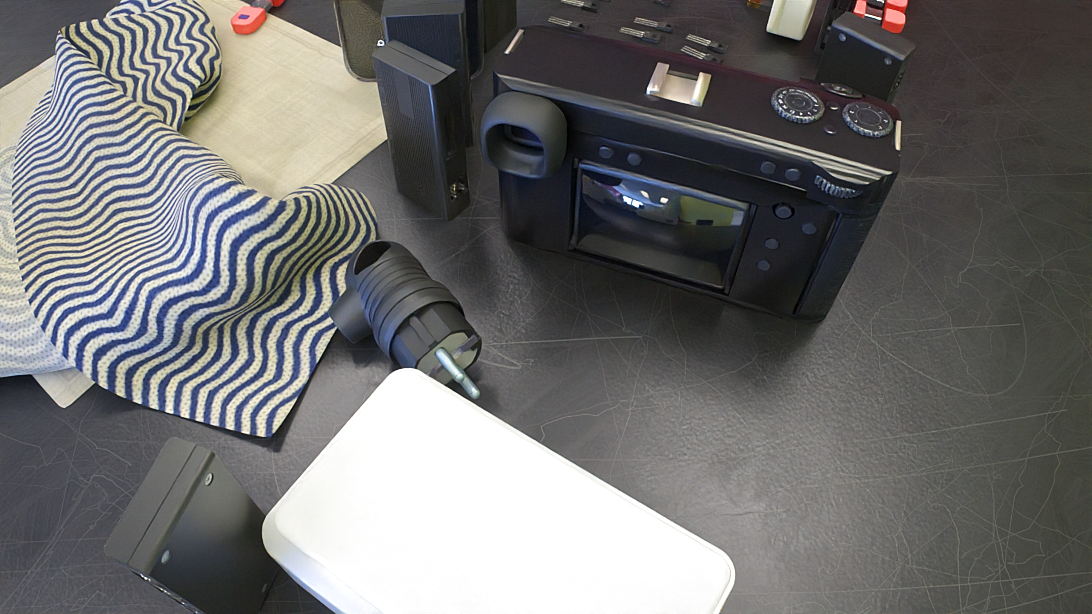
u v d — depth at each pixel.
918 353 0.325
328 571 0.230
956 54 0.463
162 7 0.461
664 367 0.321
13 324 0.298
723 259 0.320
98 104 0.375
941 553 0.271
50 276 0.310
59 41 0.400
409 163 0.357
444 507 0.241
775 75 0.443
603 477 0.292
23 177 0.366
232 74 0.444
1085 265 0.356
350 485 0.245
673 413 0.308
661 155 0.287
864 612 0.259
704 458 0.296
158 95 0.404
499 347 0.327
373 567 0.229
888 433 0.302
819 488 0.288
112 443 0.299
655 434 0.303
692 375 0.319
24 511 0.281
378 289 0.306
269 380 0.315
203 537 0.212
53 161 0.366
